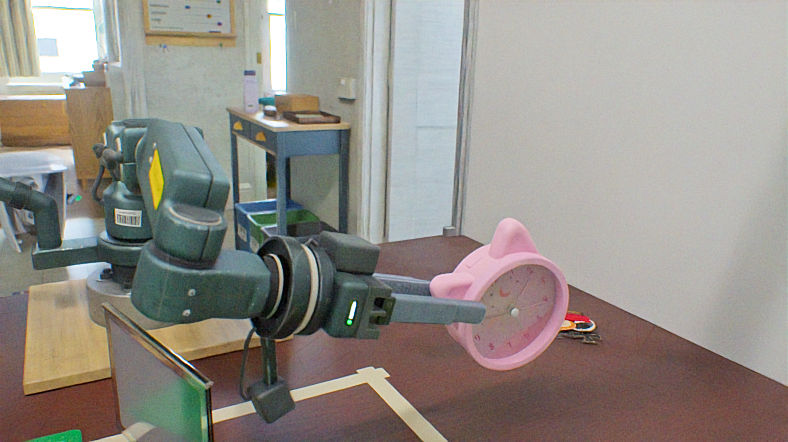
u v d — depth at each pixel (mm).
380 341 740
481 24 1063
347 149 2646
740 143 683
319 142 2580
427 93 2590
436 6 2516
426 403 613
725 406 624
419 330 772
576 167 904
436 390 637
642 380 669
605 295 882
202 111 3997
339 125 2591
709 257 731
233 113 3018
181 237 341
